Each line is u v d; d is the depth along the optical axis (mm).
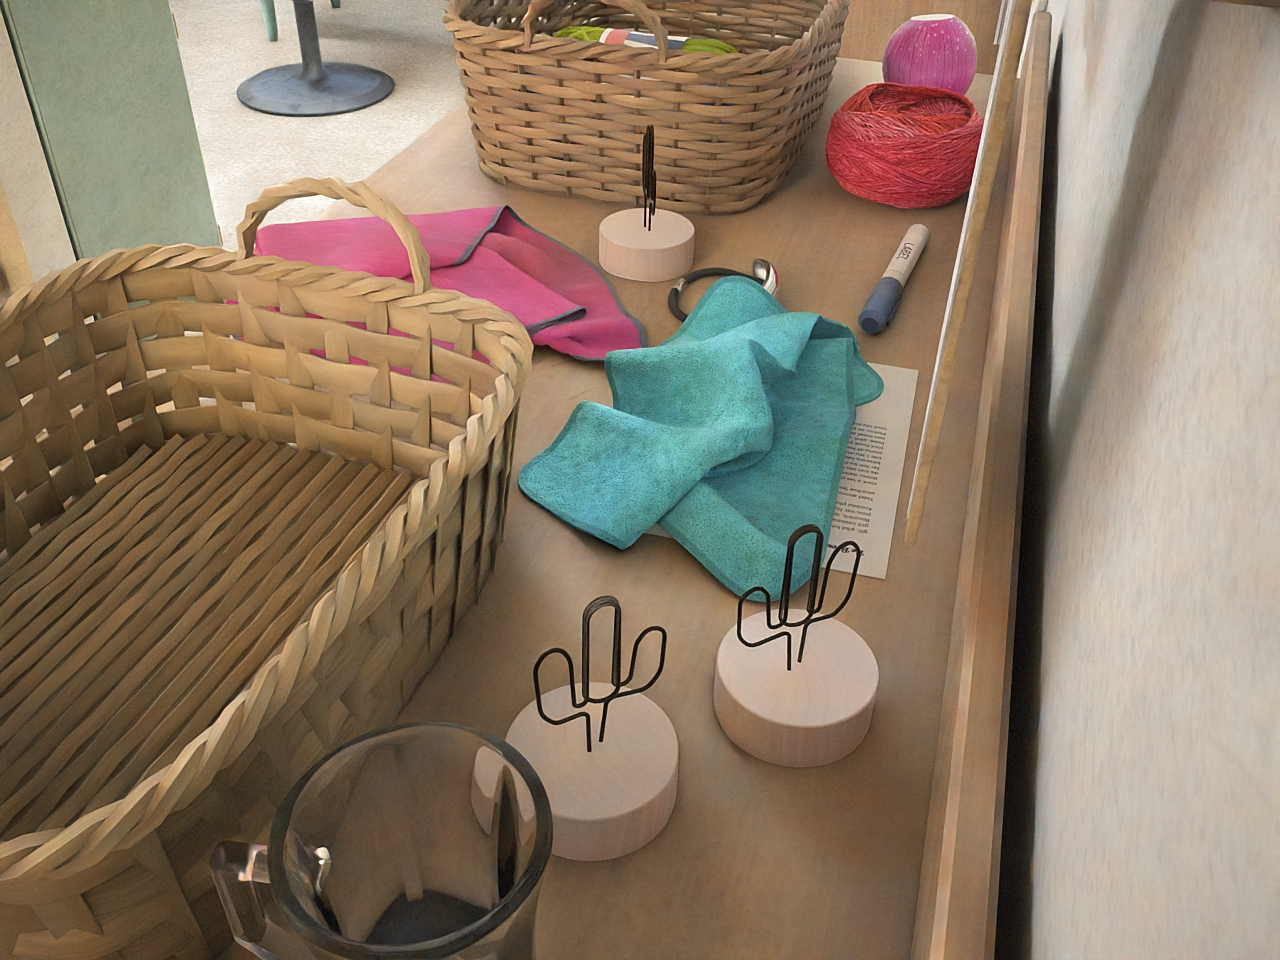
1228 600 193
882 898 375
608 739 397
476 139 895
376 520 515
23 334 488
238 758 314
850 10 3003
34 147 1853
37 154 1862
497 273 690
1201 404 239
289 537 501
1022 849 351
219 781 305
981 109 974
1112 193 446
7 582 473
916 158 776
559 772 385
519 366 446
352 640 360
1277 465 182
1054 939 278
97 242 2031
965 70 917
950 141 777
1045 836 317
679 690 445
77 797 391
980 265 741
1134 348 330
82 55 1913
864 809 403
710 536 498
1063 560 385
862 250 755
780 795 407
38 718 417
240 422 563
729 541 493
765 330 604
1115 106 493
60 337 504
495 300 665
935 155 776
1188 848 188
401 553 367
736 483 545
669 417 563
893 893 377
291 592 476
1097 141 537
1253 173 234
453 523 421
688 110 739
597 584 492
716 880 379
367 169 3111
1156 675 231
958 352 653
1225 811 174
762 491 540
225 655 444
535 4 712
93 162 1985
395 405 598
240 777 320
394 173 839
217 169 3090
